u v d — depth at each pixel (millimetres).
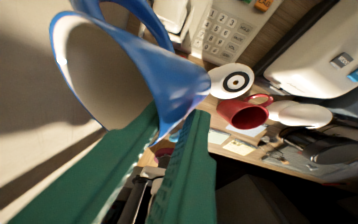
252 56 231
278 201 1358
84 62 67
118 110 101
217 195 1927
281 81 181
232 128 347
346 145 230
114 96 99
